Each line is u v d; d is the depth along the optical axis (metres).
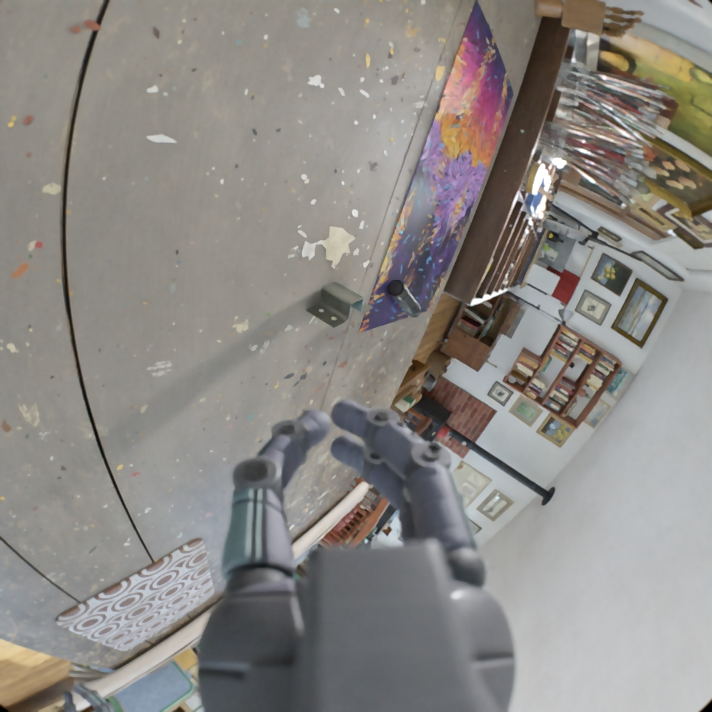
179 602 0.410
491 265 0.726
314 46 0.145
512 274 1.160
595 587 1.501
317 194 0.236
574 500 2.891
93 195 0.109
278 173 0.195
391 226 0.352
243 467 0.077
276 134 0.174
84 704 0.207
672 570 0.908
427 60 0.224
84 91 0.074
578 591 1.656
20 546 0.127
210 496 0.339
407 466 0.079
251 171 0.178
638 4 0.199
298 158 0.200
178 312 0.192
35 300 0.106
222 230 0.187
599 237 2.978
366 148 0.245
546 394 3.772
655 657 0.561
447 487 0.066
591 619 1.264
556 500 3.385
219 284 0.210
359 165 0.252
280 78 0.147
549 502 3.564
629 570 1.287
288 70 0.146
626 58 0.387
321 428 0.105
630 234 2.226
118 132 0.100
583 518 2.427
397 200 0.331
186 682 1.432
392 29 0.173
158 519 0.273
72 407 0.149
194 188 0.154
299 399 0.397
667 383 2.144
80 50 0.058
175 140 0.127
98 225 0.119
